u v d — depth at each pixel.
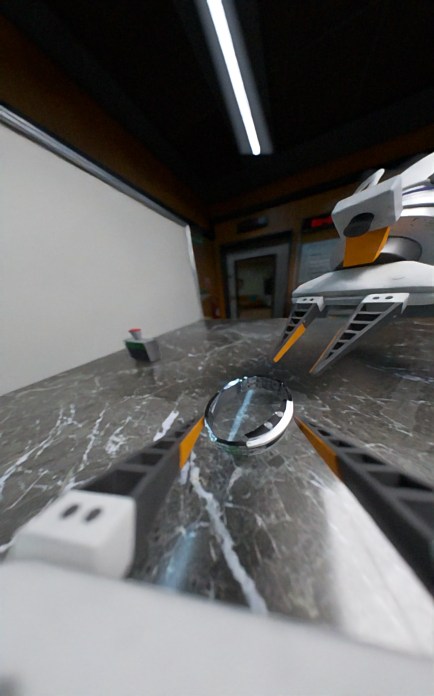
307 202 1.938
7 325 0.341
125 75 0.946
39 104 0.829
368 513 0.052
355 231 0.127
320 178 1.803
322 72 1.005
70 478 0.167
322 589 0.095
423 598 0.090
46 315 0.396
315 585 0.096
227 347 0.520
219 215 2.394
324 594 0.093
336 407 0.233
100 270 0.501
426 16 0.821
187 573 0.104
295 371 0.340
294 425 0.208
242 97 1.078
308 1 0.750
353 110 1.244
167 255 0.771
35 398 0.319
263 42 0.866
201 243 2.312
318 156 1.638
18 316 0.354
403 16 0.815
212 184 1.928
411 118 1.324
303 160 1.674
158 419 0.238
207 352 0.491
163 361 0.450
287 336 0.168
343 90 1.109
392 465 0.059
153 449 0.076
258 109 1.164
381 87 1.110
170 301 0.819
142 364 0.441
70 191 0.418
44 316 0.393
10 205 0.332
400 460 0.159
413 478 0.052
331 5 0.766
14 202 0.336
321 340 0.513
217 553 0.111
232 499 0.139
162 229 0.727
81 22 0.756
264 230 2.249
